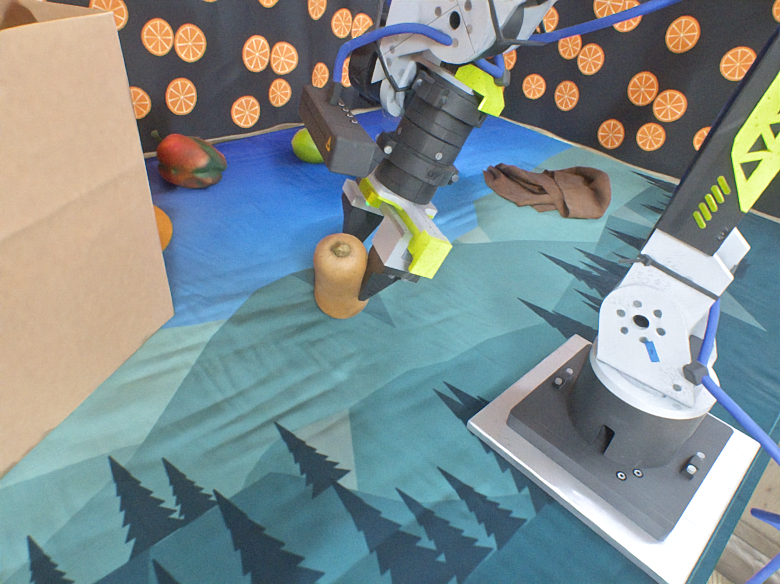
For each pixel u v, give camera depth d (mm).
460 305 598
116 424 426
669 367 362
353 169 369
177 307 549
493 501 402
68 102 353
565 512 400
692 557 370
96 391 451
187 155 714
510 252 703
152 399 450
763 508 1179
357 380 490
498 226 759
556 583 357
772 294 680
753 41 809
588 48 984
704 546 379
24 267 349
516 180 880
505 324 578
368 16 1009
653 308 352
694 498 409
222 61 852
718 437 442
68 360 411
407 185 433
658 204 874
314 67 976
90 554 344
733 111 279
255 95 920
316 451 423
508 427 448
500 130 1100
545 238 744
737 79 842
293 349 515
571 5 980
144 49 756
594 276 675
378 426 449
